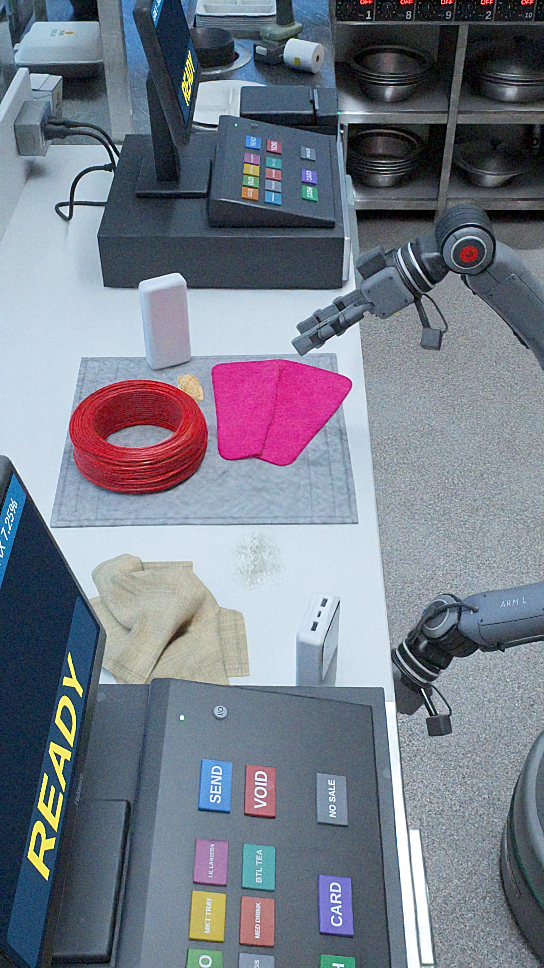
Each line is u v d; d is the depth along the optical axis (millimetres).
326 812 878
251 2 2902
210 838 841
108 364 1588
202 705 935
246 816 863
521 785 1731
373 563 1277
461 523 2557
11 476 734
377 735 967
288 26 2543
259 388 1528
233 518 1331
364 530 1320
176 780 874
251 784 882
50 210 1975
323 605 1033
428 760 2049
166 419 1456
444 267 1201
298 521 1327
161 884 804
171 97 1576
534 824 1666
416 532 2532
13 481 735
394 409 2903
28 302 1728
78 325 1676
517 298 1228
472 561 2459
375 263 1220
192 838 838
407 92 3467
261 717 940
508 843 1786
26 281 1779
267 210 1688
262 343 1638
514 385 2988
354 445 1448
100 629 861
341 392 1531
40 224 1933
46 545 775
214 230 1702
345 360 1603
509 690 2177
